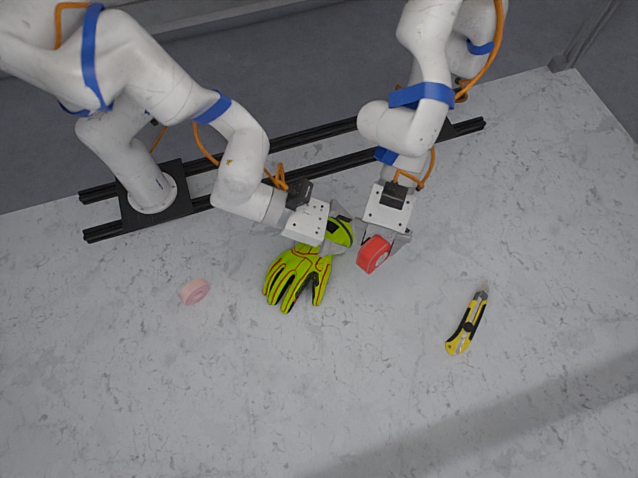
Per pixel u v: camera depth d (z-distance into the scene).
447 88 0.671
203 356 0.995
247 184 0.725
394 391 0.961
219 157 1.203
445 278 1.074
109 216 1.152
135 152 0.943
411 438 0.920
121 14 0.591
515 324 1.025
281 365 0.985
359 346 1.003
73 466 0.901
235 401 0.953
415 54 0.663
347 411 0.943
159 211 1.113
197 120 0.750
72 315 1.037
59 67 0.549
